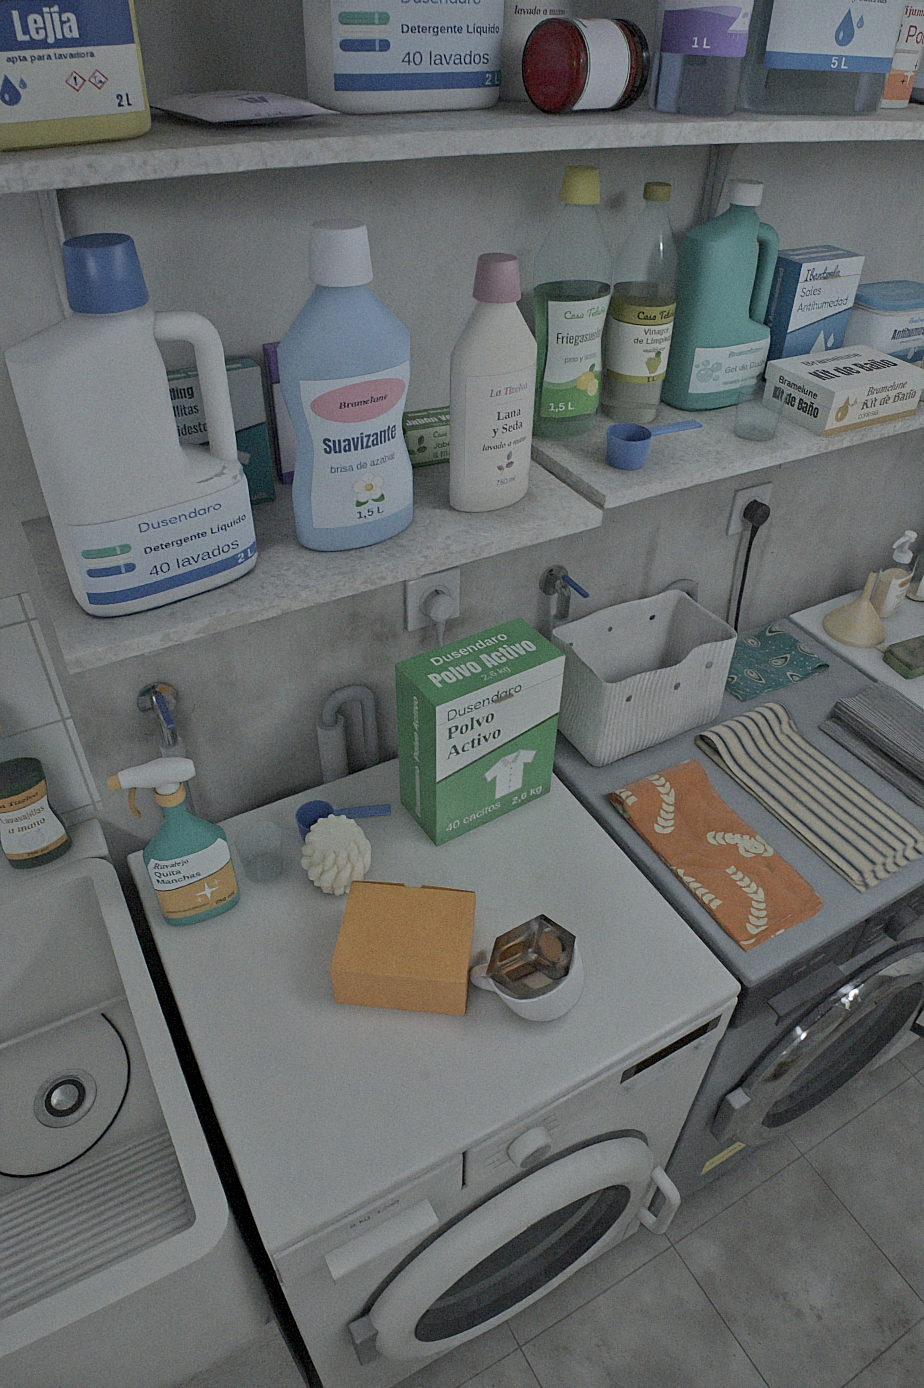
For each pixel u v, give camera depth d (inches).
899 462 65.48
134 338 26.35
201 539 30.79
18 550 36.83
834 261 45.46
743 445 43.50
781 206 46.33
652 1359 56.37
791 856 47.20
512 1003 37.52
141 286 26.06
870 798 50.20
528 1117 37.06
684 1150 54.43
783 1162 66.60
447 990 38.38
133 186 31.27
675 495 55.24
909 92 37.71
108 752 45.02
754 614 67.24
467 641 44.88
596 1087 38.74
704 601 63.09
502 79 32.00
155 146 22.46
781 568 65.57
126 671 42.86
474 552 35.43
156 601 31.09
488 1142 36.26
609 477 40.28
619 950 42.47
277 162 23.68
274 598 32.07
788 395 45.75
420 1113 36.12
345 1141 35.13
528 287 41.77
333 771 51.44
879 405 45.49
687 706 52.73
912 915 46.69
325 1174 34.10
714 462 41.86
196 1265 30.78
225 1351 37.27
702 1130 53.71
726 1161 63.24
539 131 26.78
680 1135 52.68
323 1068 37.51
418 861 46.42
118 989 49.67
